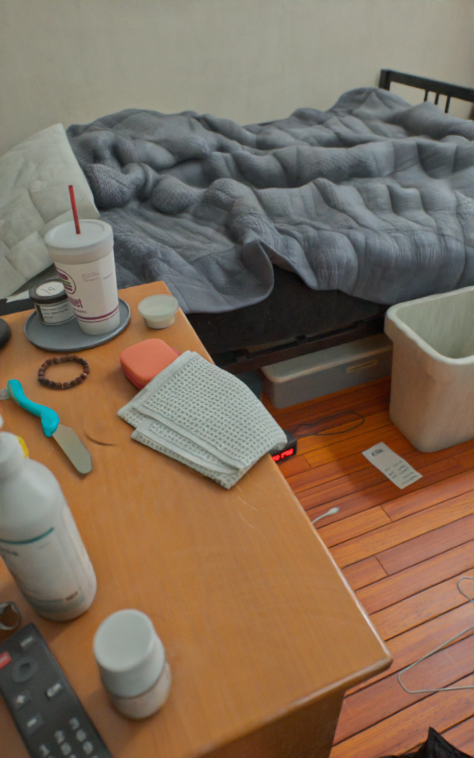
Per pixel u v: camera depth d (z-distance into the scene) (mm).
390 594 1109
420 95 2646
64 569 415
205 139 1581
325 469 1387
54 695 392
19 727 378
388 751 892
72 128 1846
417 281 1348
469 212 1367
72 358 756
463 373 1166
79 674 424
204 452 594
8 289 1162
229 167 1604
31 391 712
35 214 1154
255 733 396
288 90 2379
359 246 1252
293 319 1304
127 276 1154
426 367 1206
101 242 713
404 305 1349
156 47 2082
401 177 1562
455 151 1513
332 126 2073
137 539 521
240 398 656
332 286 1246
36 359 770
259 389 1488
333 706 509
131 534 526
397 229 1324
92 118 2143
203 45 2141
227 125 1824
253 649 434
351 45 2369
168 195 1426
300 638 439
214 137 1602
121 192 1421
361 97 2178
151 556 506
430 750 844
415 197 1394
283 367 1494
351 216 1331
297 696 405
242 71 2257
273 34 2218
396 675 985
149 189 1504
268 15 2168
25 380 731
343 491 1328
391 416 1504
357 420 1527
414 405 1360
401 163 1568
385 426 1503
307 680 413
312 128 2075
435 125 1788
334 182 1559
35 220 1151
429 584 1123
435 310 1392
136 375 686
